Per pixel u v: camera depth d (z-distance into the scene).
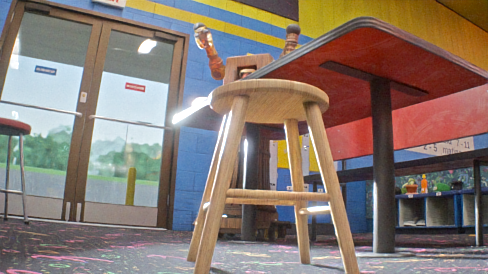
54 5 3.460
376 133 1.413
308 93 0.882
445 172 3.974
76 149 3.348
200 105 1.985
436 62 1.298
